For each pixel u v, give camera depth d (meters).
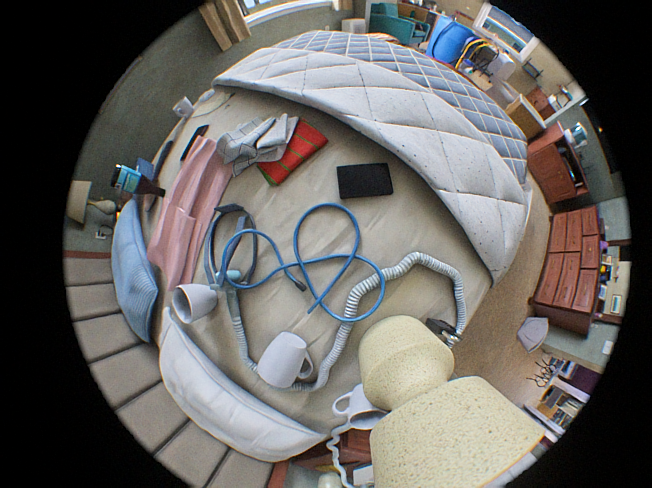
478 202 0.292
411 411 0.089
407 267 0.293
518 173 0.316
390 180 0.313
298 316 0.312
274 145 0.298
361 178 0.313
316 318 0.313
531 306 0.933
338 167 0.314
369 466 0.252
